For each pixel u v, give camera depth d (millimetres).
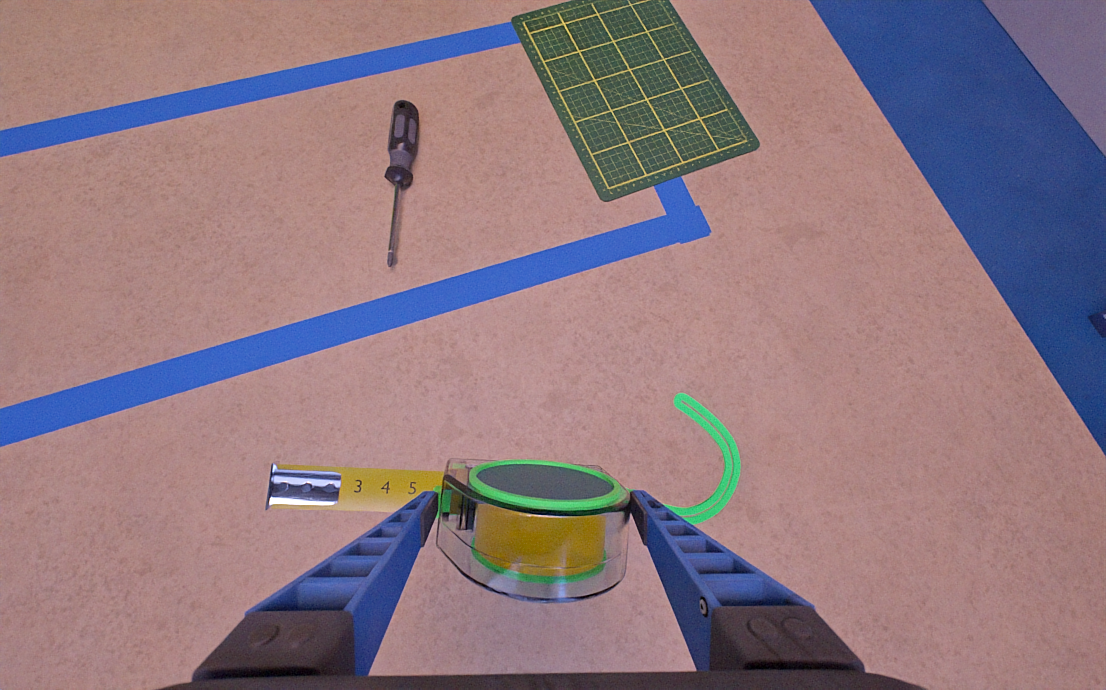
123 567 360
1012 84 1658
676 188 484
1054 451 421
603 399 415
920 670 364
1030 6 1644
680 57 533
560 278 448
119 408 394
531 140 493
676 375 425
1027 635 375
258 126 483
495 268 448
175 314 420
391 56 517
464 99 505
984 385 436
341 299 432
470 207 466
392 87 505
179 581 359
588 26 541
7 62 492
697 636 85
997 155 1562
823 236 475
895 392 430
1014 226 1482
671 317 442
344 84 503
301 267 439
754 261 463
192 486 379
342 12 533
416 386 411
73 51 500
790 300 453
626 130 500
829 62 545
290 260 441
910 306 457
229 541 368
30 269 426
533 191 475
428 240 453
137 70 496
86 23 511
